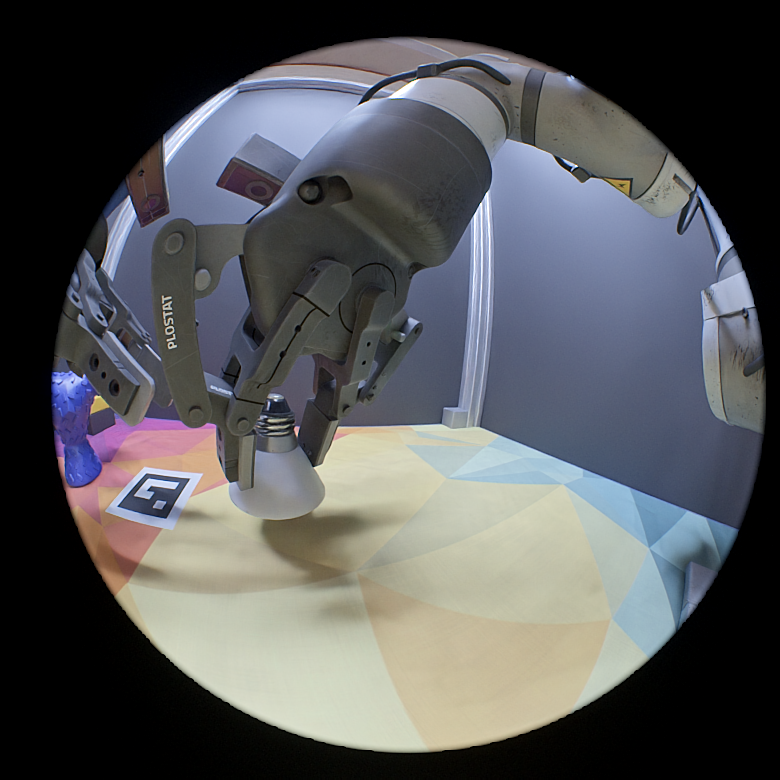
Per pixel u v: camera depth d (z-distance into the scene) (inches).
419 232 2.07
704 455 2.62
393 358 4.81
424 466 9.77
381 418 15.50
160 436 6.13
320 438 4.37
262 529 4.12
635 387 6.85
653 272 4.74
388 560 4.15
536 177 9.57
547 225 10.42
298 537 4.29
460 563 4.13
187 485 4.28
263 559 3.19
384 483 7.90
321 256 2.15
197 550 2.40
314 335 2.81
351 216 2.00
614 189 4.56
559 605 2.28
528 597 2.77
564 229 9.29
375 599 2.96
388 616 2.57
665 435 5.03
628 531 3.72
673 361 4.67
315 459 4.51
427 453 11.38
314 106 5.72
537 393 12.96
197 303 8.33
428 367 16.50
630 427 7.02
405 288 3.80
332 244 2.15
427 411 17.12
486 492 7.66
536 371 13.05
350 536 4.81
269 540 3.84
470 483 8.38
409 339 4.90
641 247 4.87
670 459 4.54
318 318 2.43
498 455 11.66
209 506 4.00
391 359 4.76
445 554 4.47
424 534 5.24
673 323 4.37
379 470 8.92
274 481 3.43
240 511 4.43
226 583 2.08
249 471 2.89
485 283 15.79
